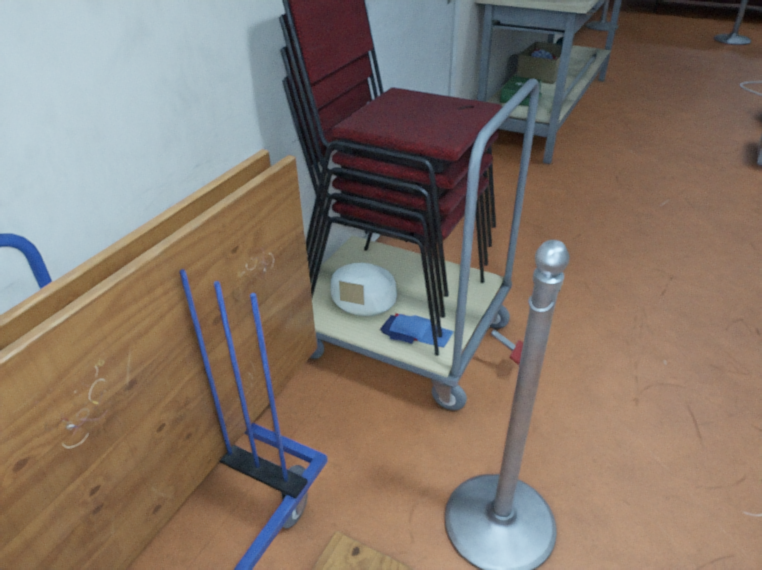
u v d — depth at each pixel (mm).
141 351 1267
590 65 4312
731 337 2353
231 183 1522
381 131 1686
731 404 2080
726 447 1936
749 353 2280
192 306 1348
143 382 1298
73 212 1358
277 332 1749
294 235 1692
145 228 1310
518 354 2096
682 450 1929
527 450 1938
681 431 1990
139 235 1294
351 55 1826
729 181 3390
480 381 2185
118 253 1255
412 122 1735
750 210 3130
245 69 1745
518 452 1501
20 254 1270
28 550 1137
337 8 1744
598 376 2196
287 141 2034
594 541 1687
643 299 2551
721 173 3470
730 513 1750
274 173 1527
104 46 1313
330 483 1850
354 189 1799
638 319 2448
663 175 3460
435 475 1868
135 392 1284
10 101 1163
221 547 1689
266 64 1824
